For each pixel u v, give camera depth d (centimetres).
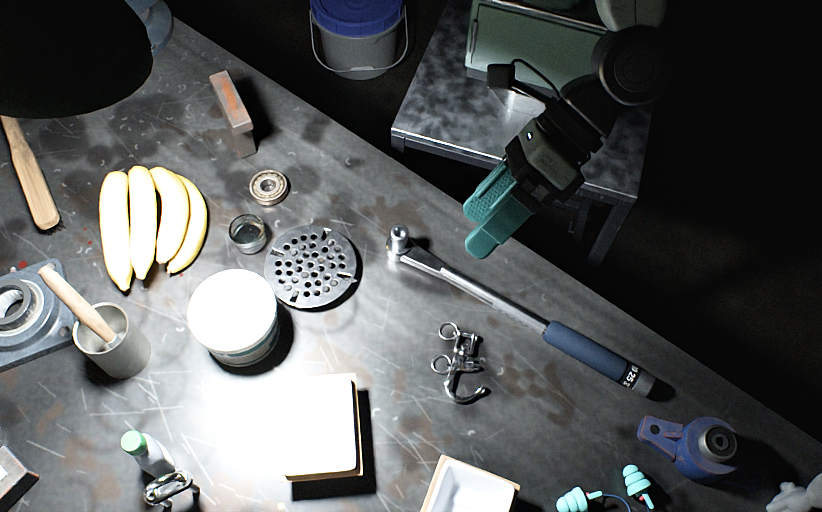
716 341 186.9
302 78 231.8
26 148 97.0
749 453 82.1
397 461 80.6
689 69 240.0
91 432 81.0
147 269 86.9
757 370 182.9
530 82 113.2
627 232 204.2
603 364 84.6
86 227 95.6
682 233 204.6
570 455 81.5
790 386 180.7
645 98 60.8
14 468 75.2
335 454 78.6
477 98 121.8
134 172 90.6
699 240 203.6
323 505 77.8
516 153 67.1
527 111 119.6
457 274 90.6
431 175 212.6
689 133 224.8
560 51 105.1
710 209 209.5
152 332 87.9
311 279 90.3
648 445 82.4
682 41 247.2
